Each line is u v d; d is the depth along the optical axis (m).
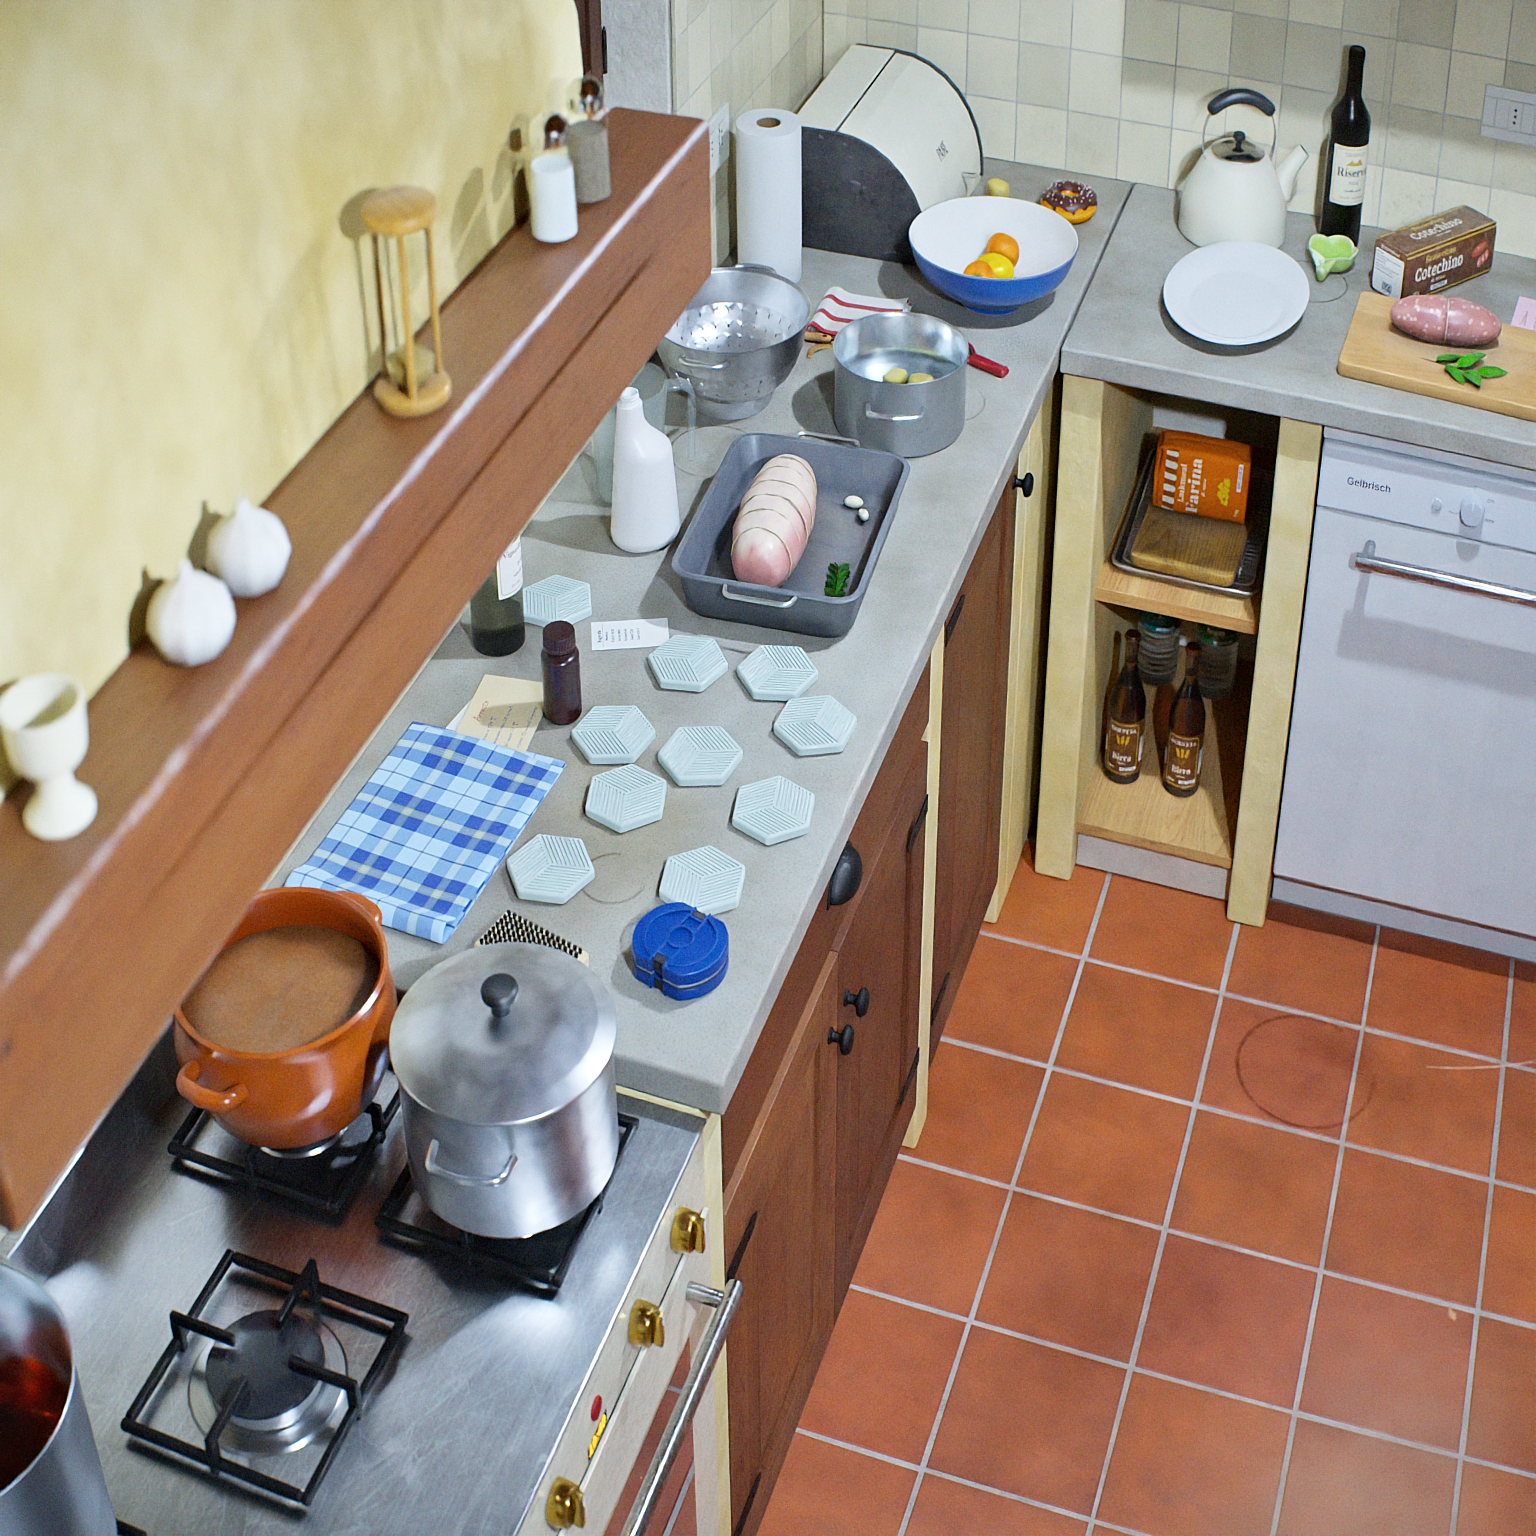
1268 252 3.788
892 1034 3.288
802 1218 2.920
